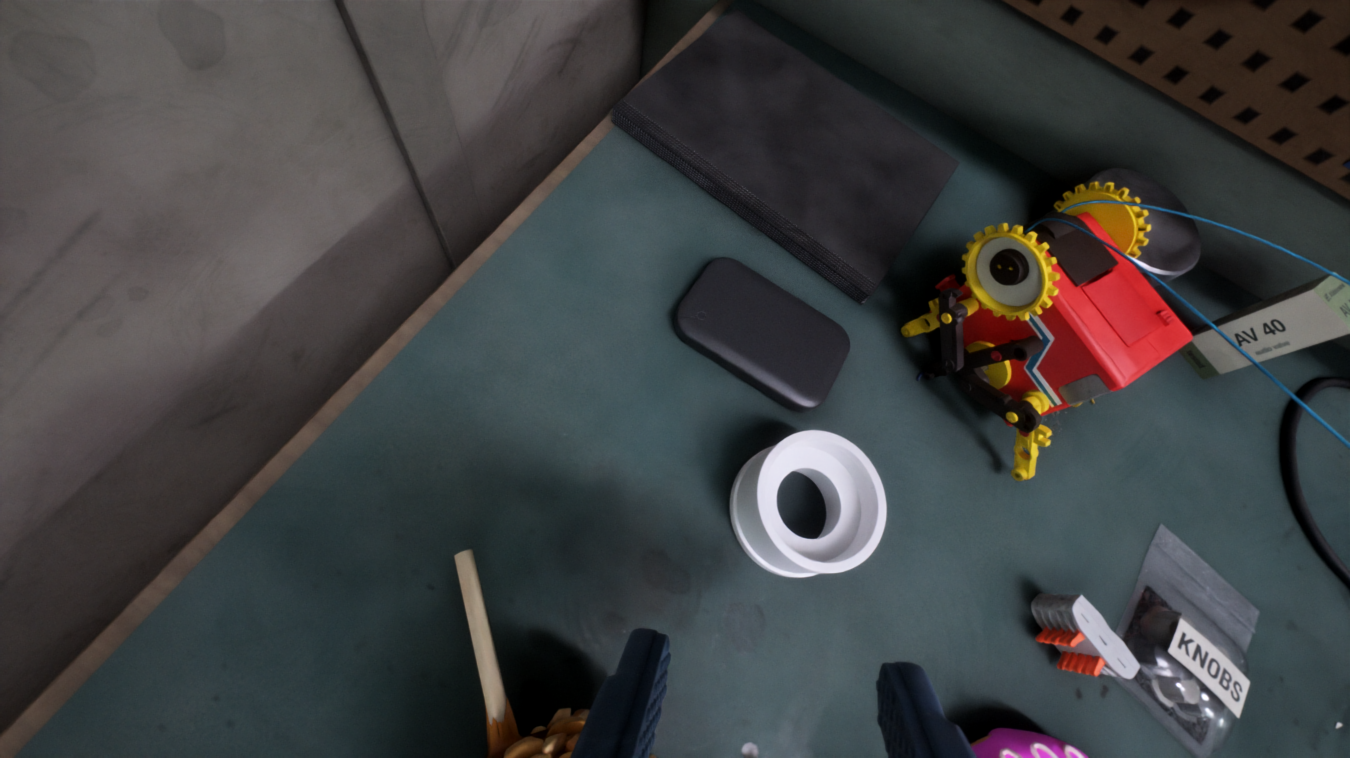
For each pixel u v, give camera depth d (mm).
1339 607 331
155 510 317
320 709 219
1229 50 317
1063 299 260
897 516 298
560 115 483
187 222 242
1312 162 338
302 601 232
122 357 249
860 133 392
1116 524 323
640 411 293
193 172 233
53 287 210
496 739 186
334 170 298
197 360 286
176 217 237
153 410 279
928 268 372
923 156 395
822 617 270
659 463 284
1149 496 335
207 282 267
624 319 313
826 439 259
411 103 310
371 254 362
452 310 295
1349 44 291
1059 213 281
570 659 243
